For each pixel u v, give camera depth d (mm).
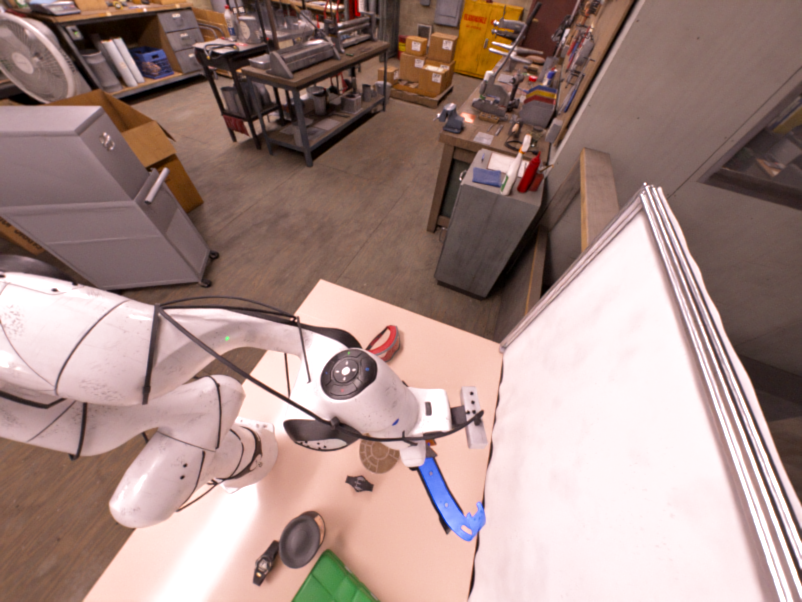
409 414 372
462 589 641
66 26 2852
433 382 941
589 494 397
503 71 2980
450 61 4455
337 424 317
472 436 385
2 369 221
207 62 2606
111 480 1262
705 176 1351
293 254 2231
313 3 4372
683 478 281
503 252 1671
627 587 298
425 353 1004
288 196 2695
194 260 1843
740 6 966
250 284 2012
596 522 372
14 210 1270
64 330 234
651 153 1374
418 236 2502
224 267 2087
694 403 301
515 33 3238
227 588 609
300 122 2667
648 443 336
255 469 688
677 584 255
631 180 1493
